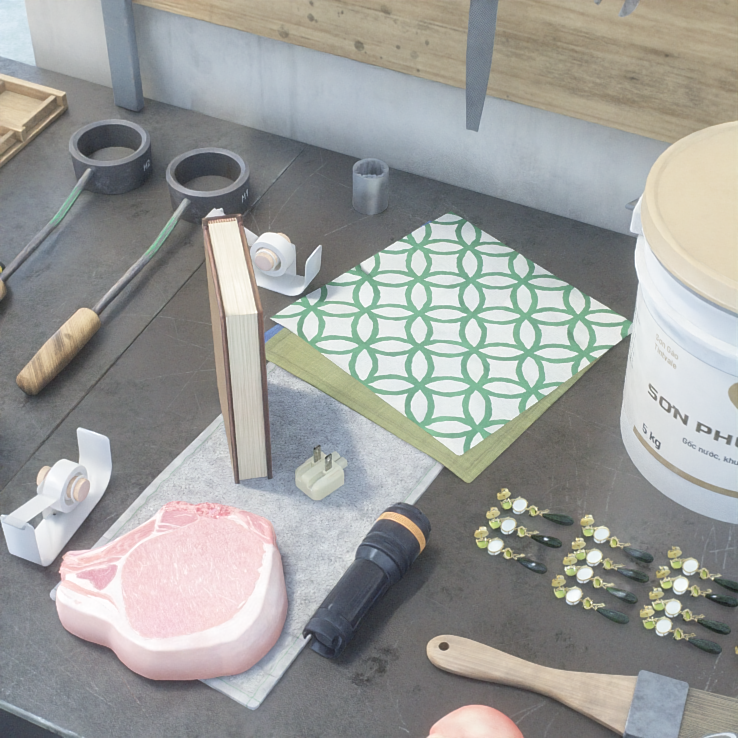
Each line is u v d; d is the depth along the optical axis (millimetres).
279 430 1116
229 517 1009
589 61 1191
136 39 1404
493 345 1191
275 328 1207
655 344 1003
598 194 1298
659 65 1164
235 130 1428
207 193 1288
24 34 3139
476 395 1141
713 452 1010
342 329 1199
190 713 931
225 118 1445
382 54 1282
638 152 1249
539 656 966
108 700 938
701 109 1173
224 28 1369
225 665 938
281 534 1039
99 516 1055
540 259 1281
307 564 1018
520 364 1174
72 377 1164
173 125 1434
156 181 1364
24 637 974
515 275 1259
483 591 1006
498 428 1118
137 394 1150
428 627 983
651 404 1037
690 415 1003
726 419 983
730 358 946
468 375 1158
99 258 1277
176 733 920
